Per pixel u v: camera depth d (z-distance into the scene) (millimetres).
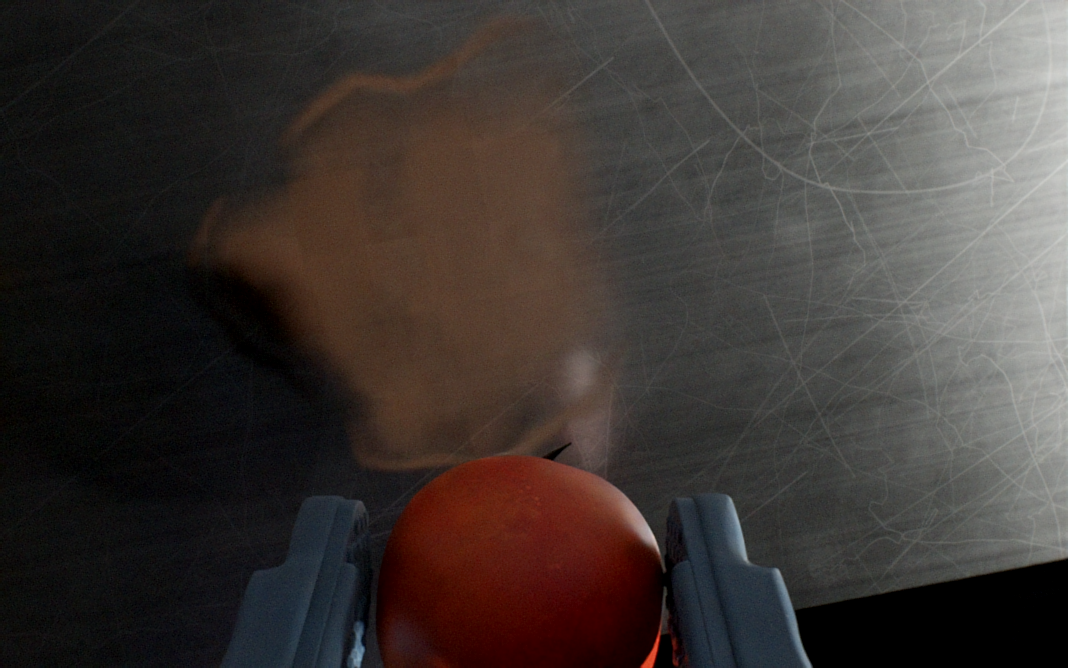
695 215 259
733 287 264
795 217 260
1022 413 276
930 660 1340
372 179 253
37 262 255
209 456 270
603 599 186
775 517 281
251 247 256
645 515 280
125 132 248
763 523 282
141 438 268
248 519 275
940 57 251
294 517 276
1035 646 1338
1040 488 282
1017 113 255
